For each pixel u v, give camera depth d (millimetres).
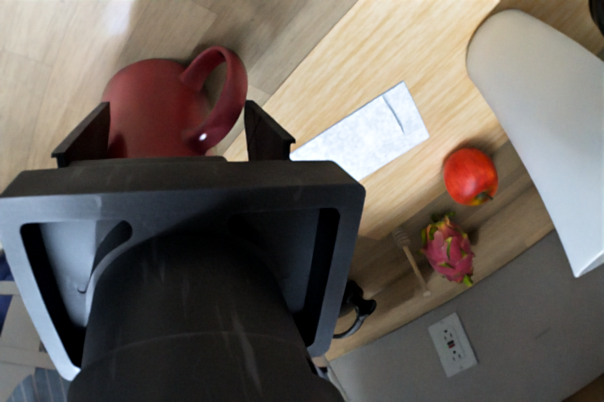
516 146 219
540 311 464
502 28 217
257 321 64
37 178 75
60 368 89
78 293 95
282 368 52
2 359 153
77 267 91
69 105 210
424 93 292
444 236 468
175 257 74
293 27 216
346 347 727
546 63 180
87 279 94
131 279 69
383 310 687
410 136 330
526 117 196
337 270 105
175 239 80
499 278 540
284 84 250
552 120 175
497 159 418
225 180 85
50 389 160
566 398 361
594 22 244
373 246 515
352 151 310
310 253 116
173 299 62
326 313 113
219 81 235
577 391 350
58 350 86
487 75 233
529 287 492
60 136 226
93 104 216
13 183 70
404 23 230
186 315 59
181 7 184
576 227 156
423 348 610
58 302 90
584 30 258
